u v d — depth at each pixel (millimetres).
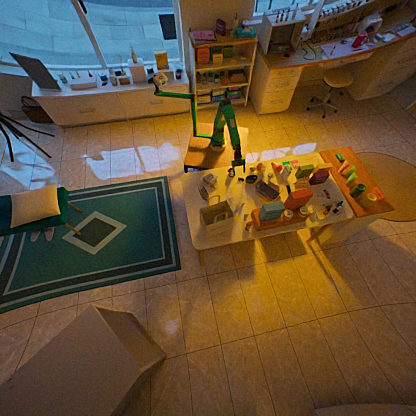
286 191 1913
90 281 2233
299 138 3246
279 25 2644
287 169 1884
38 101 2827
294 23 2857
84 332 1295
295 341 2031
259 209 1721
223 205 1657
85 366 1228
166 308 2137
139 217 2582
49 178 2816
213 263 2351
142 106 3149
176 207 2661
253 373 1914
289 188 1925
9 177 2805
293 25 2879
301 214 1667
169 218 2584
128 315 1901
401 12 3173
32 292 2184
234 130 1760
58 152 3019
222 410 1812
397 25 3074
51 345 1273
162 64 2912
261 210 1616
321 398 1875
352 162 2095
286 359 1966
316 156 2107
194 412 1805
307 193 1576
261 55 2929
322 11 2997
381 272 2350
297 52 2929
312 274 2321
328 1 3028
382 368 1992
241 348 1995
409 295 2261
